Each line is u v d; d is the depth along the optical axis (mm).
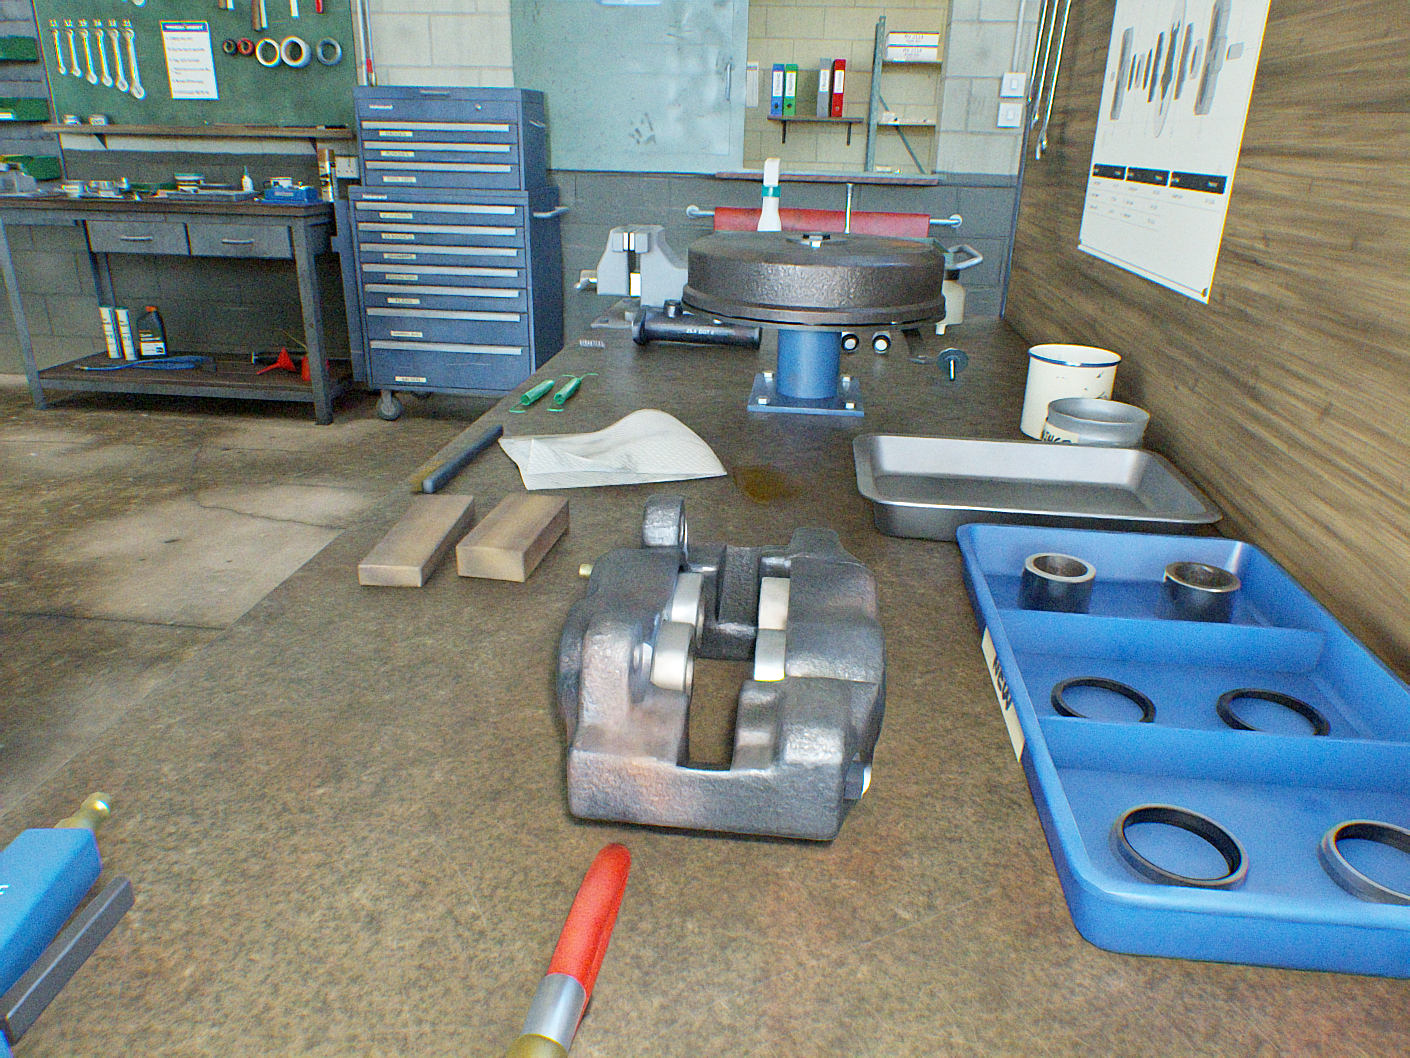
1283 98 659
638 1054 301
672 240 4182
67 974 312
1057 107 1295
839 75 6493
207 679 497
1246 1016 319
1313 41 622
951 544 689
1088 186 1123
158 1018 308
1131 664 528
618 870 348
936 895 368
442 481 769
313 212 3770
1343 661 496
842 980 330
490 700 486
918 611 590
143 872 368
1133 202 960
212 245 3819
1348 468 554
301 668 510
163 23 4027
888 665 528
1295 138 639
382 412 4127
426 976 327
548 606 584
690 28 3842
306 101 4090
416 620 563
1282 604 562
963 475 812
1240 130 723
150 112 4176
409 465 3607
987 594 533
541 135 3914
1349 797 422
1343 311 569
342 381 4188
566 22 3881
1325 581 571
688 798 347
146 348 4372
